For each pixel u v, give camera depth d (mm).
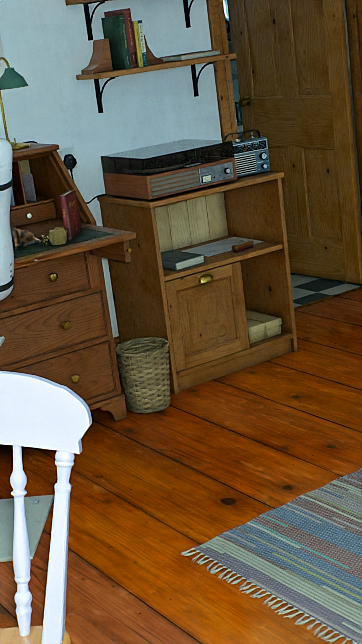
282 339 4448
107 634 2572
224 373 4322
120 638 2548
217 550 2902
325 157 5373
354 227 5337
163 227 4478
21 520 1738
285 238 4362
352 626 2467
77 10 4121
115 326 4466
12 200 3910
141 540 3025
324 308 5094
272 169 5723
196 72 4483
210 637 2506
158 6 4324
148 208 3979
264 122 5670
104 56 4066
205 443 3658
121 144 4335
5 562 2996
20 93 4045
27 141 4095
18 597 1749
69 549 3025
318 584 2665
